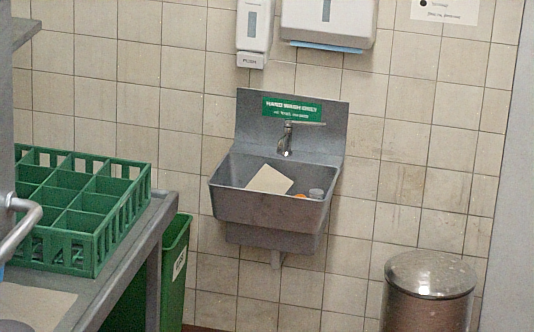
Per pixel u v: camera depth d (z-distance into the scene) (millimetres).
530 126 4345
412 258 4406
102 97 4645
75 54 4603
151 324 4255
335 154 4523
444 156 4444
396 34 4315
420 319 4295
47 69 4650
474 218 4508
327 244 4675
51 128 4738
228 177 4514
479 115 4360
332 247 4672
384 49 4344
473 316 4654
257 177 4430
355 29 4202
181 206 4744
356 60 4381
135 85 4597
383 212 4575
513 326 4645
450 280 4299
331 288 4738
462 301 4299
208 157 4643
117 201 3814
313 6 4203
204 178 4679
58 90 4672
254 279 4794
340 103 4446
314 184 4475
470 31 4256
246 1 4285
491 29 4238
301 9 4216
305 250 4426
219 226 4741
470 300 4341
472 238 4538
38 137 4765
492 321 4656
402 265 4370
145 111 4628
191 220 4562
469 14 4233
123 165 4044
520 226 4491
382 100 4415
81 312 3481
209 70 4513
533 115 4328
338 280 4719
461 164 4441
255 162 4500
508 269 4564
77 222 3730
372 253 4646
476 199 4478
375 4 4197
